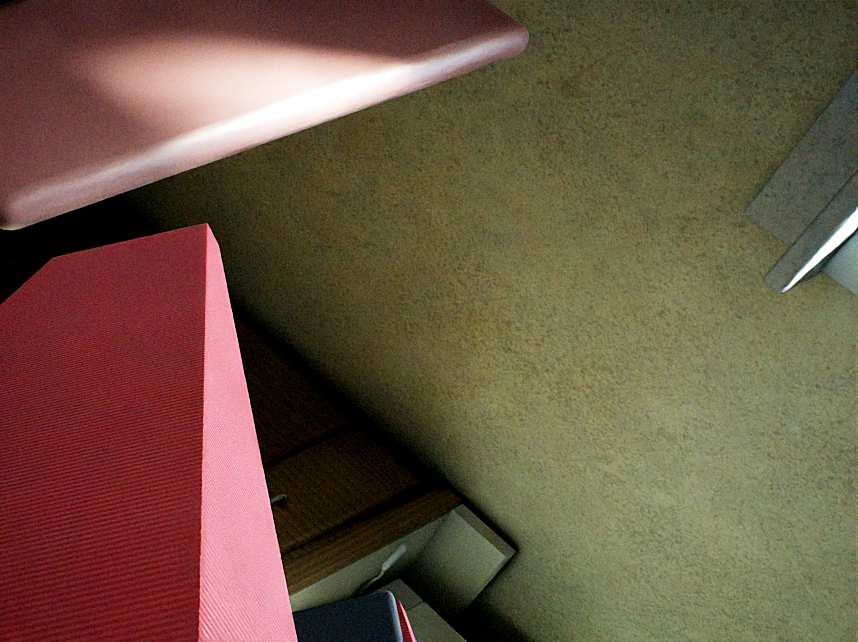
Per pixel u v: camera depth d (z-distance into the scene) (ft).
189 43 2.426
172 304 0.212
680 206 3.428
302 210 4.845
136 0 2.492
